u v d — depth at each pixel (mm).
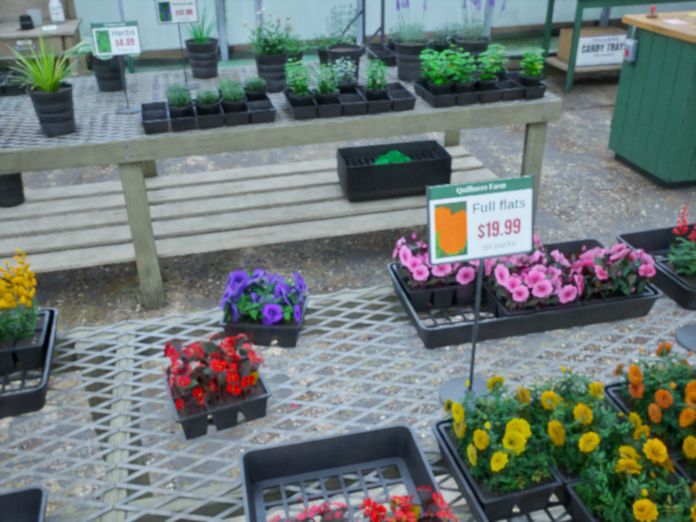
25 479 2181
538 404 1086
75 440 1205
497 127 5181
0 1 4940
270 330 1408
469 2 6194
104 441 1585
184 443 2308
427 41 3302
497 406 1076
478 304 1180
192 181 3707
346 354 1408
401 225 3203
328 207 3375
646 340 2766
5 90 3266
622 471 945
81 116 3069
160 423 2392
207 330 1554
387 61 3564
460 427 1049
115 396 1309
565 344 2759
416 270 1480
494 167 4464
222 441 1196
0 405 1232
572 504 1019
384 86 2903
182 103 2683
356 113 2845
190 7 3124
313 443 1106
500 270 1439
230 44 5928
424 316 1524
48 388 1331
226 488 1102
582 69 5887
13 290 1291
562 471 1043
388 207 3368
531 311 1419
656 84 4009
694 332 1435
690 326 1459
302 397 2500
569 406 1100
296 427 2365
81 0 5409
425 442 1185
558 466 1052
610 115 5387
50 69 2660
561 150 4717
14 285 1294
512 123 2993
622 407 1159
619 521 938
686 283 1505
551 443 1054
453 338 1406
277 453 1097
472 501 991
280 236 3108
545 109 2998
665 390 1143
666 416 1069
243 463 1070
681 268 1572
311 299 1605
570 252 1701
